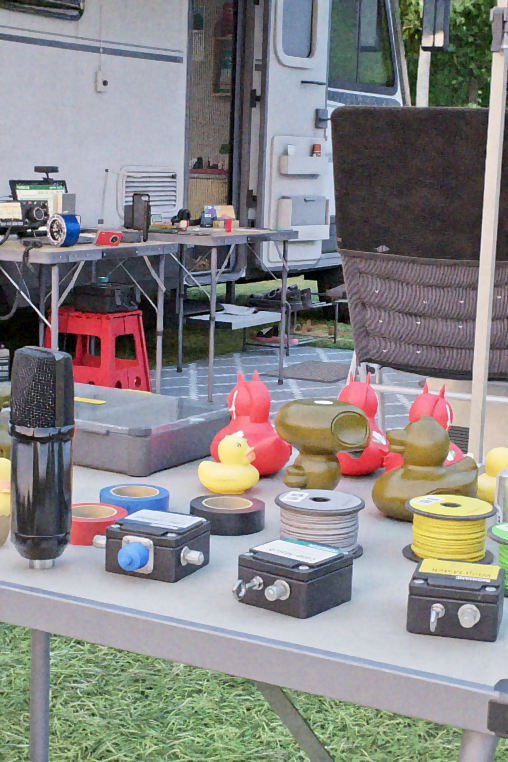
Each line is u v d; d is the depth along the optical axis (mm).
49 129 5602
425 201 3538
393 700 830
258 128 7147
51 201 5246
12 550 1050
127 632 916
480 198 3480
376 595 971
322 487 1217
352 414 1210
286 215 7142
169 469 1335
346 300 3822
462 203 3504
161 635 904
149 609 925
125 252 4744
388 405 5833
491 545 1108
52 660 2764
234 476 1232
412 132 3479
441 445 1163
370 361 3917
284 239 6060
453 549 1045
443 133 3448
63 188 5315
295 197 7166
